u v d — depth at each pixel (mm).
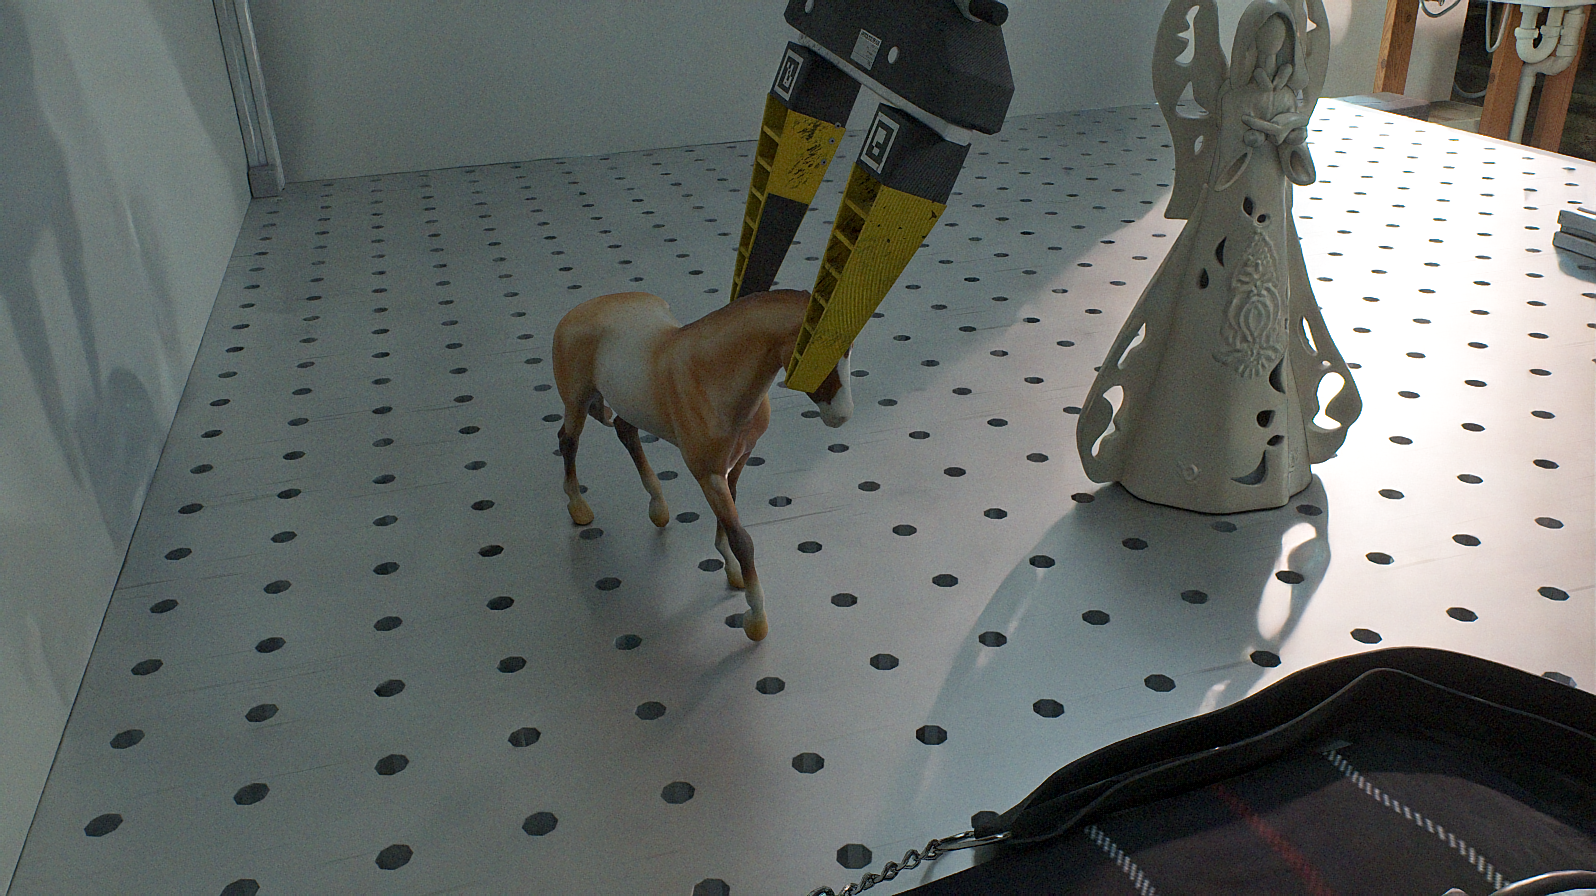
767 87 1479
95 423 612
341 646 550
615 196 1270
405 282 1028
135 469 673
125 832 447
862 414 761
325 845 439
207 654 548
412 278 1038
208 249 1002
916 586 582
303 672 533
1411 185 1219
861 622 556
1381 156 1332
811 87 492
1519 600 557
